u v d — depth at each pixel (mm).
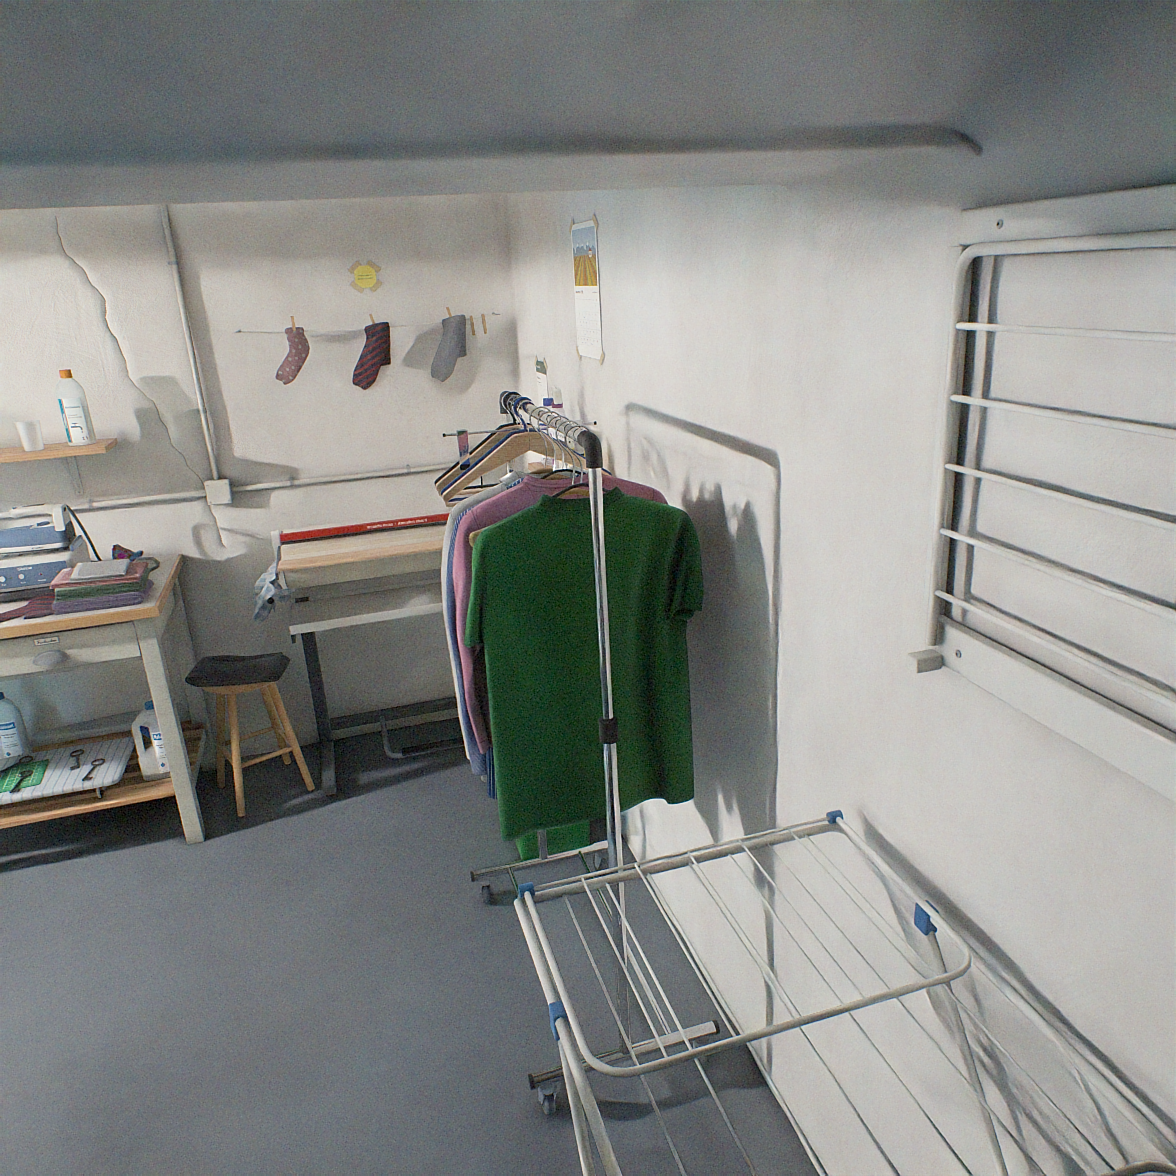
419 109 831
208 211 3051
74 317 3030
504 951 2523
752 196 1544
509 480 1925
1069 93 898
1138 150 833
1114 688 954
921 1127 1455
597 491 1586
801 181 1345
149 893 2855
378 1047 2229
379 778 3443
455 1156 1940
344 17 693
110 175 869
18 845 3149
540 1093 2000
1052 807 1067
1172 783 871
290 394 3304
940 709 1250
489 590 1684
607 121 907
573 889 1366
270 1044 2256
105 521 3252
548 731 1815
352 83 779
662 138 952
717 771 2098
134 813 3304
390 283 3287
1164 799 912
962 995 1295
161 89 747
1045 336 973
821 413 1432
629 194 2096
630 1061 2149
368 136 867
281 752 3301
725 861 2135
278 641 3569
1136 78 826
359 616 3172
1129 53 829
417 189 1163
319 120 826
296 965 2515
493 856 2940
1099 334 858
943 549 1140
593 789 1884
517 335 3445
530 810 1861
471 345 3437
